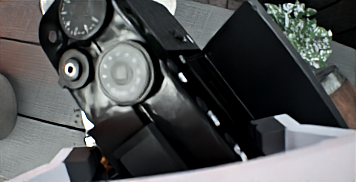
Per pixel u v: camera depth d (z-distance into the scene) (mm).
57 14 89
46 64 449
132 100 79
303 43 356
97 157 97
